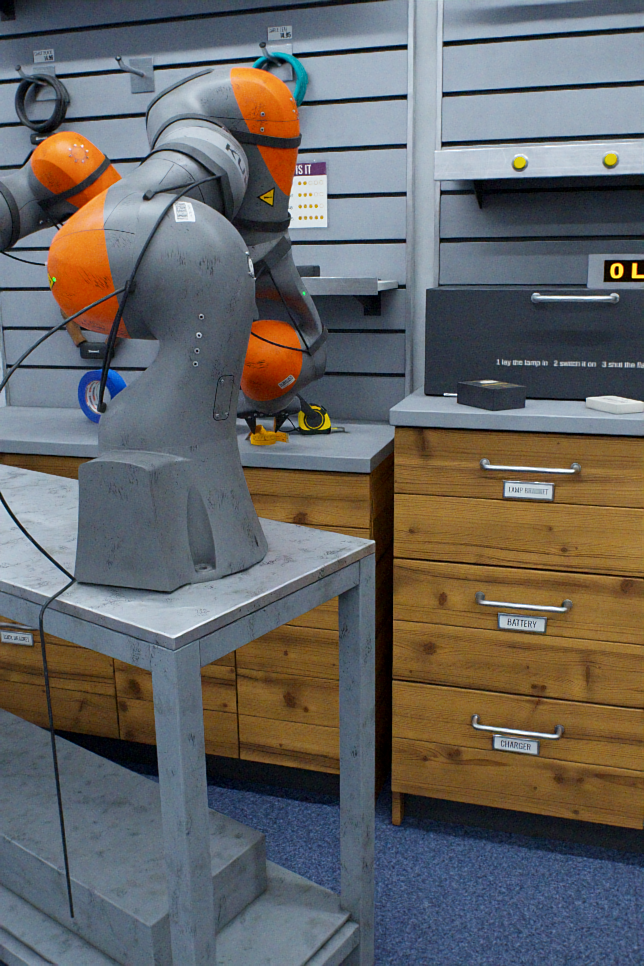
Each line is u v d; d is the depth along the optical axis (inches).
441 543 65.00
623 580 61.80
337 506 67.94
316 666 71.91
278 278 55.11
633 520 60.58
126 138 81.43
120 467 38.29
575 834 70.20
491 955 59.03
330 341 80.57
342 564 44.02
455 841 70.91
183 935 38.68
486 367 66.75
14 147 84.91
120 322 39.72
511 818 71.50
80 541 39.88
